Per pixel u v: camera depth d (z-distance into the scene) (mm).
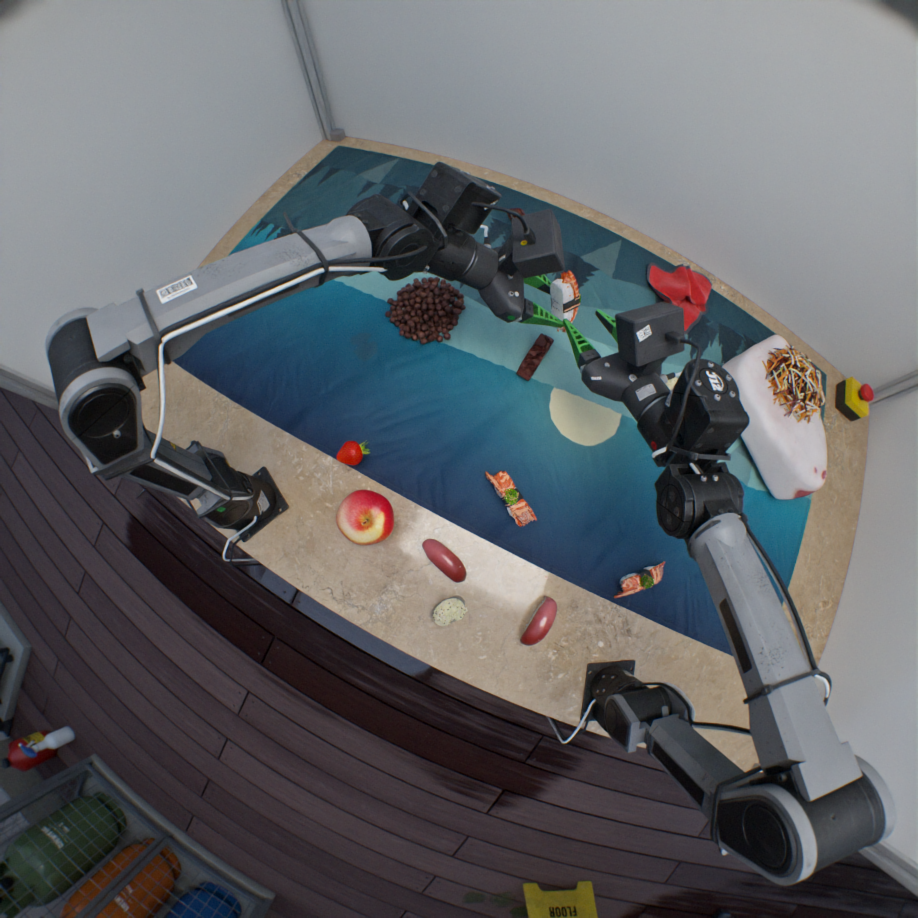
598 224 698
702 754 253
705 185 505
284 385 621
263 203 724
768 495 576
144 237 520
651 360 344
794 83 271
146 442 287
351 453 558
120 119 343
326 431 604
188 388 625
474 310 645
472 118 612
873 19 167
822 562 546
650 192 590
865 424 607
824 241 435
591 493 581
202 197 588
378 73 562
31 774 962
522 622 543
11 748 870
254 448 600
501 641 537
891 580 424
